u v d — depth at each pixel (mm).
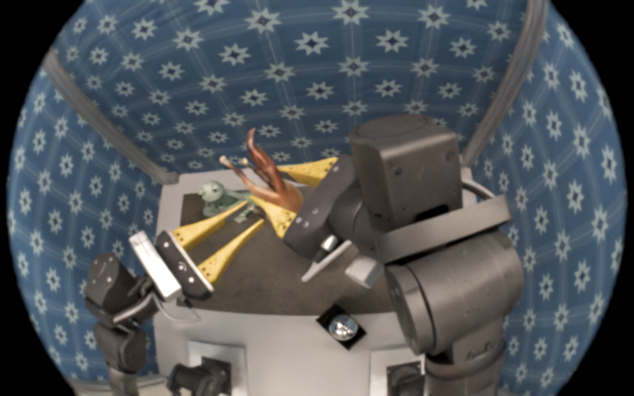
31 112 218
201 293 348
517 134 438
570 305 243
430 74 437
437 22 322
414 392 411
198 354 613
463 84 449
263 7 312
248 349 626
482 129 548
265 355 618
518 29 278
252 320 650
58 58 240
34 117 238
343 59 419
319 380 585
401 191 160
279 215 319
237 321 652
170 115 529
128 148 587
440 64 409
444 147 152
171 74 416
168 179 770
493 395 131
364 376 578
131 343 269
